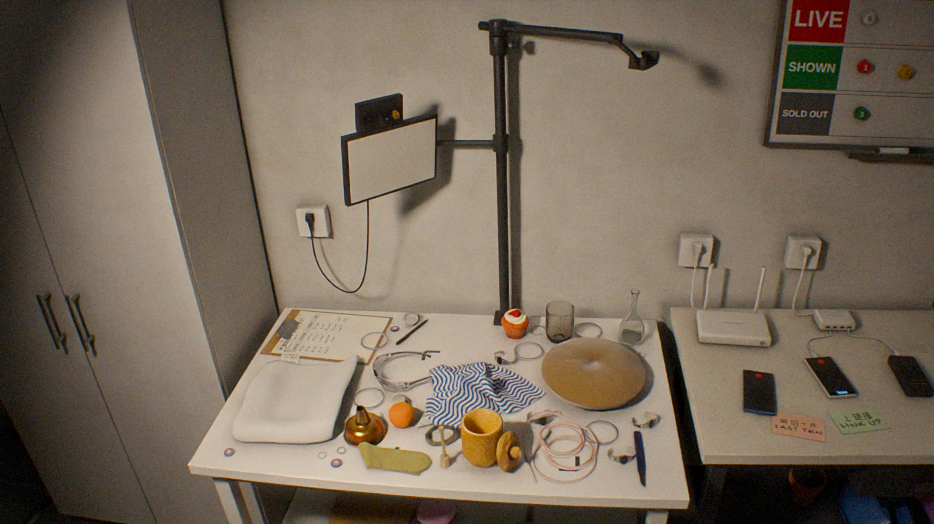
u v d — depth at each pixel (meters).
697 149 1.694
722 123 1.654
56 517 2.175
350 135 1.517
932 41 1.479
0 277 1.627
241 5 1.649
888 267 1.779
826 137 1.623
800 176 1.692
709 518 1.519
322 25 1.653
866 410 1.462
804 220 1.747
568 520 1.890
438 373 1.686
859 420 1.436
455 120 1.734
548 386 1.614
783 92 1.586
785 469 2.027
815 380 1.572
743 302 1.885
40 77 1.347
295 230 1.941
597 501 1.346
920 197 1.674
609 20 1.572
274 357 1.802
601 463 1.423
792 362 1.640
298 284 2.029
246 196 1.836
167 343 1.653
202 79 1.568
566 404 1.598
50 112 1.384
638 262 1.864
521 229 1.858
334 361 1.777
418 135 1.630
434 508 1.854
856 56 1.521
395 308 2.028
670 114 1.660
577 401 1.552
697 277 1.864
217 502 1.932
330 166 1.834
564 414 1.567
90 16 1.272
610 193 1.778
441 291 1.981
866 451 1.353
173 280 1.557
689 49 1.580
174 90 1.447
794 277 1.829
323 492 2.014
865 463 1.356
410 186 1.695
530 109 1.698
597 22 1.577
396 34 1.645
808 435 1.409
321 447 1.496
